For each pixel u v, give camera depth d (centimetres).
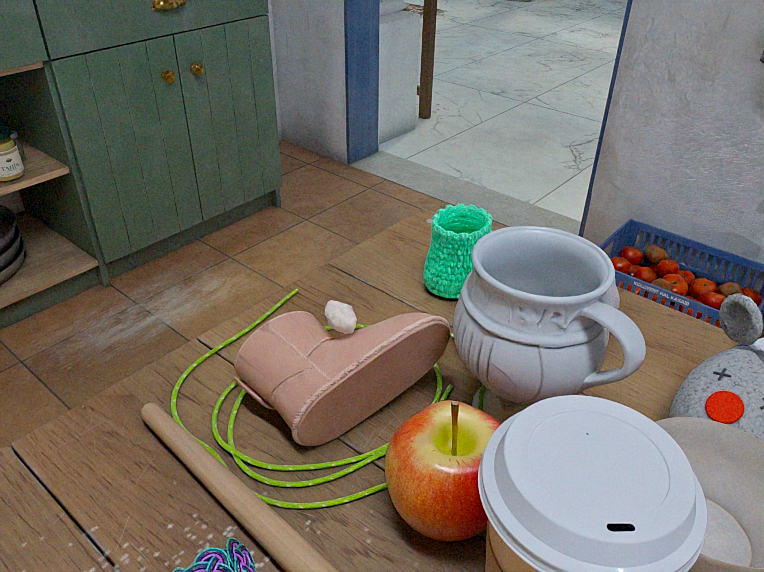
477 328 38.5
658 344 52.2
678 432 39.1
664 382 48.5
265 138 211.6
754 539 36.7
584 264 40.8
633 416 28.2
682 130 170.5
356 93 248.7
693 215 178.4
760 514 37.0
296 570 34.0
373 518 38.4
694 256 183.2
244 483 40.4
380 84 265.4
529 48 415.0
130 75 167.8
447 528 33.9
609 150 186.4
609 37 442.3
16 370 159.2
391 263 61.6
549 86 350.7
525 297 35.6
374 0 236.8
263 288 189.7
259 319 53.6
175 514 38.5
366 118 258.8
